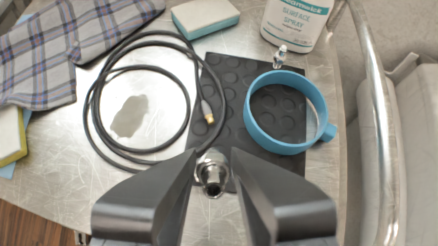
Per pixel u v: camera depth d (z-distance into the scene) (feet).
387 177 0.721
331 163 1.078
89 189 0.998
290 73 1.133
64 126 1.109
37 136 1.083
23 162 1.025
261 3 1.487
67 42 1.304
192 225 0.961
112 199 0.249
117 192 0.267
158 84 1.212
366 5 1.495
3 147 0.957
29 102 1.089
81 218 0.946
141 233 0.226
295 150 1.024
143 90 1.197
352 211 2.405
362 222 1.592
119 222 0.228
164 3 1.398
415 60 1.644
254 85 1.114
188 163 0.403
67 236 3.407
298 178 0.300
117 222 0.228
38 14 1.433
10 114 1.028
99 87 1.175
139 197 0.260
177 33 1.325
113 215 0.230
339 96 1.311
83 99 1.170
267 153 1.076
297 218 0.225
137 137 1.101
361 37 1.001
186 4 1.334
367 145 1.741
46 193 0.976
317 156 1.090
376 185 1.531
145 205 0.243
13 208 3.487
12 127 1.001
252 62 1.267
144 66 1.231
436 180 1.227
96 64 1.257
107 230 0.227
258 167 0.351
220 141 1.092
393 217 0.653
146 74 1.234
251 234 0.341
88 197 0.984
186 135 1.112
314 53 1.334
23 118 1.115
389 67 1.971
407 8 1.360
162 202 0.261
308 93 1.168
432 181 1.267
